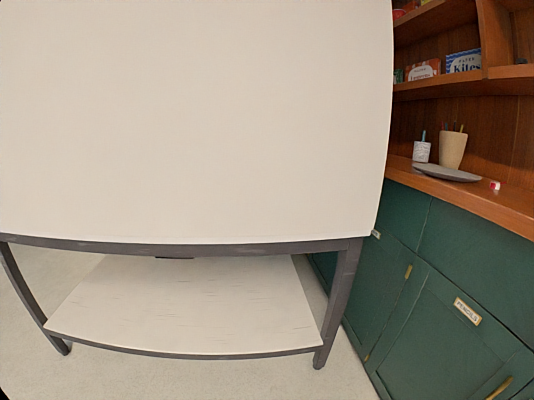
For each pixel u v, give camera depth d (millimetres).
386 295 589
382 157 439
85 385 486
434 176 451
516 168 410
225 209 429
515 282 214
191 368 702
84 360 593
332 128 405
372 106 400
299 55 353
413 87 636
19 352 458
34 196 352
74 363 558
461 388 255
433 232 428
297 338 677
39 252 1252
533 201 274
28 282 904
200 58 333
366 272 726
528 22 243
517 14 265
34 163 330
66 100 308
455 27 512
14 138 299
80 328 566
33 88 278
